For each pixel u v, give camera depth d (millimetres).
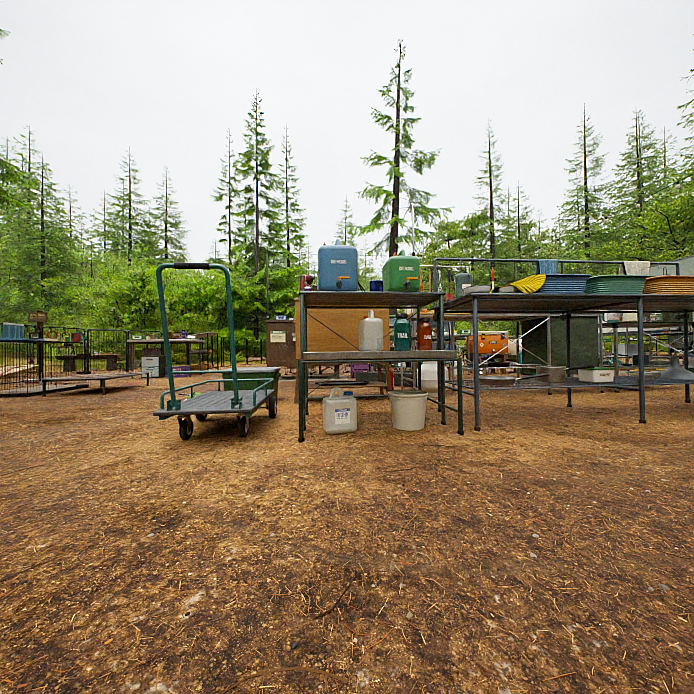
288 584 581
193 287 13291
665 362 3228
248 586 577
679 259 4819
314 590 565
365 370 4967
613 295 1731
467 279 2161
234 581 590
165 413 1409
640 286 1856
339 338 2653
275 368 2733
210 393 2010
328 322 2644
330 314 2646
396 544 696
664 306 2202
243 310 14977
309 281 4967
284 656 443
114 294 10885
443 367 1803
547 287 1800
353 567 622
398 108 16974
